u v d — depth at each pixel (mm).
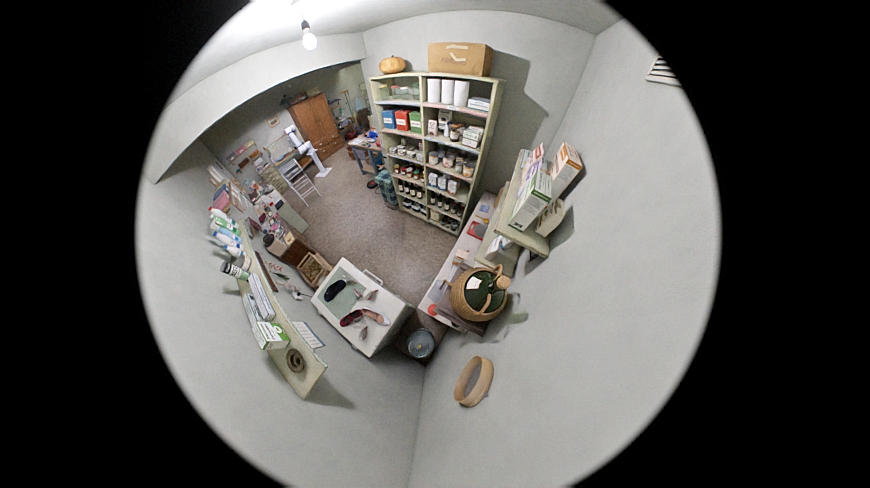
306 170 3741
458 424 282
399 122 1266
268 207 1951
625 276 140
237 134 1619
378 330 1043
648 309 75
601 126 285
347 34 629
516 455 83
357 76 3390
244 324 370
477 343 666
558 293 325
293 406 235
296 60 518
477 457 126
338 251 2330
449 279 1219
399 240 2417
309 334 754
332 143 3863
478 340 681
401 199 2509
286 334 423
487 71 675
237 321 344
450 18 480
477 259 811
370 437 285
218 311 276
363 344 979
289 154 2934
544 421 110
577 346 172
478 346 630
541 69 547
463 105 883
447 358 959
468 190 1774
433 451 225
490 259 779
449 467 133
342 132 4348
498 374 343
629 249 148
